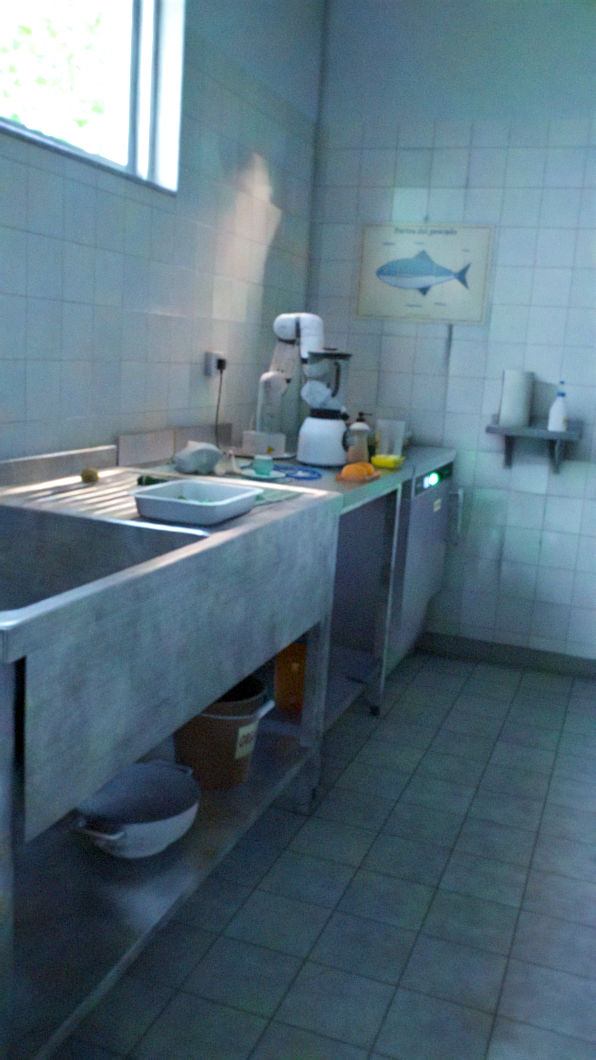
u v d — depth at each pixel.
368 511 3.343
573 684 3.856
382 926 2.137
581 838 2.597
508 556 3.969
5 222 2.164
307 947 2.044
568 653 3.947
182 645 1.683
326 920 2.145
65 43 8.654
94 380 2.598
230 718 2.221
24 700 1.305
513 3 3.626
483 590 4.029
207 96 3.007
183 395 3.113
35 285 2.298
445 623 4.110
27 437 2.345
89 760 1.424
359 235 3.971
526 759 3.092
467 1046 1.780
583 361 3.744
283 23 3.493
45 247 2.316
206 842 2.060
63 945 1.681
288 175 3.725
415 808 2.706
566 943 2.119
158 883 1.893
